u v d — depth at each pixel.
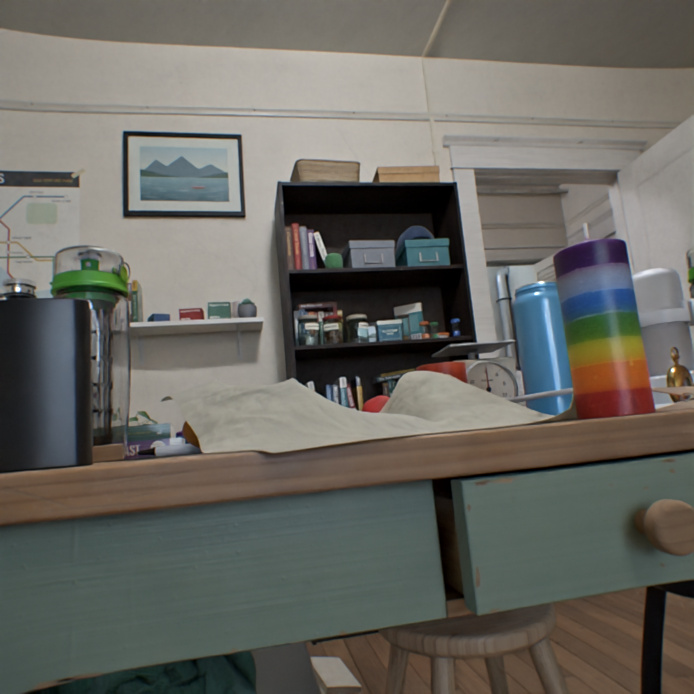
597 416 0.426
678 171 2.550
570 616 1.991
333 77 2.745
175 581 0.343
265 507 0.361
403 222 2.630
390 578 0.369
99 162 2.448
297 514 0.364
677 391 0.462
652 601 1.041
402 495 0.380
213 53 2.644
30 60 2.468
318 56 2.750
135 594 0.338
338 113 2.698
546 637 0.818
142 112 2.515
